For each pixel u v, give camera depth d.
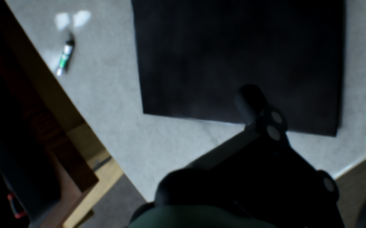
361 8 0.247
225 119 0.341
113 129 0.449
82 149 0.580
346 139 0.289
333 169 0.305
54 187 0.533
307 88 0.286
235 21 0.302
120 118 0.435
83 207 1.661
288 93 0.297
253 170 0.111
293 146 0.321
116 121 0.440
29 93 0.533
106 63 0.417
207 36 0.322
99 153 0.600
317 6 0.258
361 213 0.054
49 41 0.466
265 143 0.121
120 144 0.451
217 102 0.339
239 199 0.141
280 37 0.284
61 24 0.441
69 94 0.478
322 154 0.307
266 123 0.131
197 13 0.319
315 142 0.307
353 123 0.282
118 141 0.451
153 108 0.386
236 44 0.309
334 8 0.251
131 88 0.408
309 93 0.286
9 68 0.533
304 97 0.290
